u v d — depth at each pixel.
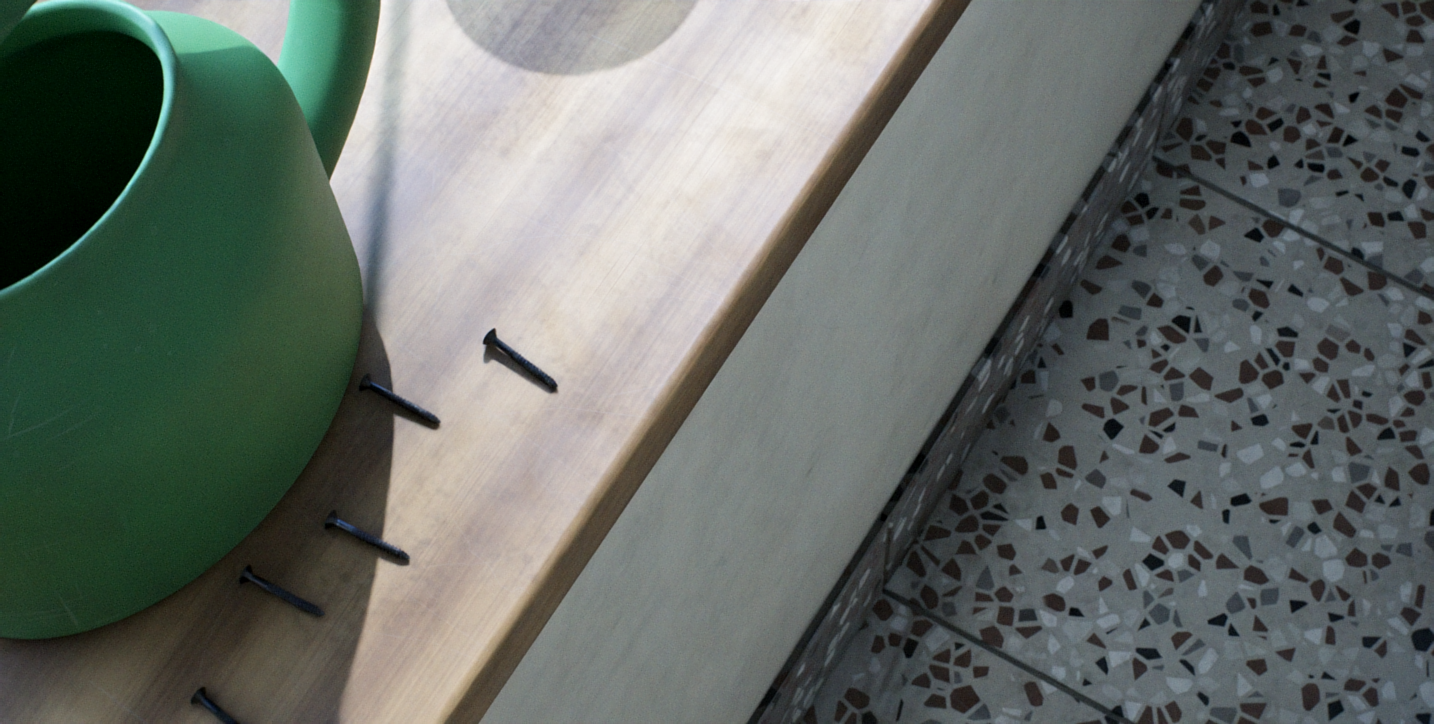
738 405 0.900
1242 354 1.363
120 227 0.588
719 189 0.741
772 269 0.741
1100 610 1.299
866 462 1.143
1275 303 1.377
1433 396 1.350
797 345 0.934
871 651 1.291
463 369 0.716
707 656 1.044
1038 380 1.359
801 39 0.764
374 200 0.742
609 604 0.873
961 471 1.335
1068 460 1.337
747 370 0.889
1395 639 1.287
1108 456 1.338
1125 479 1.331
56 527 0.625
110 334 0.596
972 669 1.286
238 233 0.617
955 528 1.321
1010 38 1.005
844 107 0.753
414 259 0.732
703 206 0.738
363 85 0.700
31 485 0.605
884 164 0.922
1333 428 1.342
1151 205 1.406
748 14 0.769
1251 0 1.468
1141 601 1.300
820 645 1.220
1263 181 1.412
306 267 0.654
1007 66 1.023
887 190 0.944
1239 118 1.431
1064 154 1.216
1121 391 1.355
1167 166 1.419
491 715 0.810
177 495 0.646
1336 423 1.344
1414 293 1.378
